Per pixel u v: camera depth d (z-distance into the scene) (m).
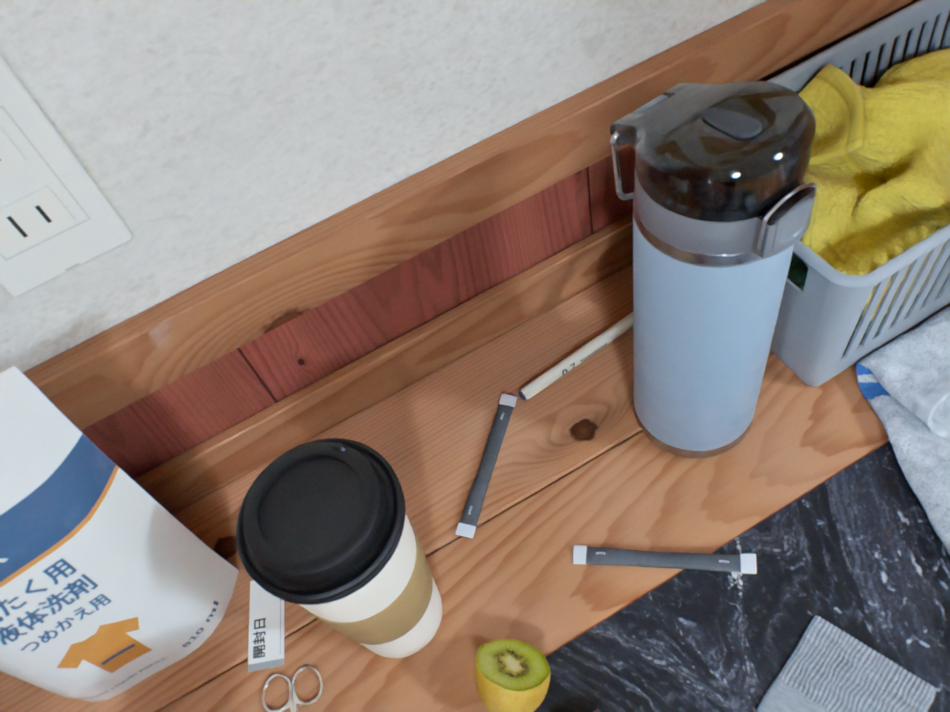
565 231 0.581
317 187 0.457
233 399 0.535
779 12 0.514
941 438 0.490
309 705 0.474
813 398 0.534
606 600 0.481
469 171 0.480
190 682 0.496
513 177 0.502
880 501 0.484
